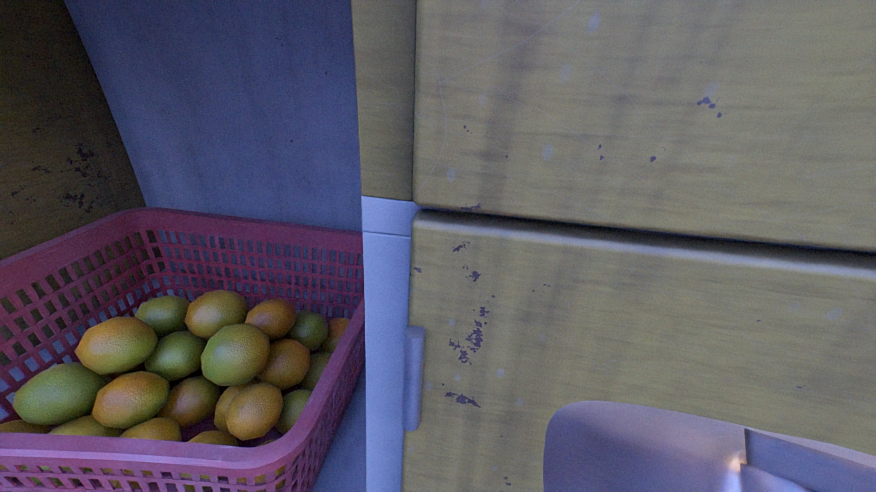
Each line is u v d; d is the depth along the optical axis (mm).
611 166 121
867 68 105
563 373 160
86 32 625
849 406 147
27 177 582
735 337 142
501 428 179
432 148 125
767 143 114
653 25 104
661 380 154
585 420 59
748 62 106
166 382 489
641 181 122
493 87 115
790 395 149
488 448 186
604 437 55
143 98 656
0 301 576
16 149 570
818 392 147
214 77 625
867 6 100
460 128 121
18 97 568
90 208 658
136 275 643
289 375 497
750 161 116
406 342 156
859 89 107
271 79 613
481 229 137
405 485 206
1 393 509
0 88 552
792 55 105
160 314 562
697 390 154
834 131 111
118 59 635
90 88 645
